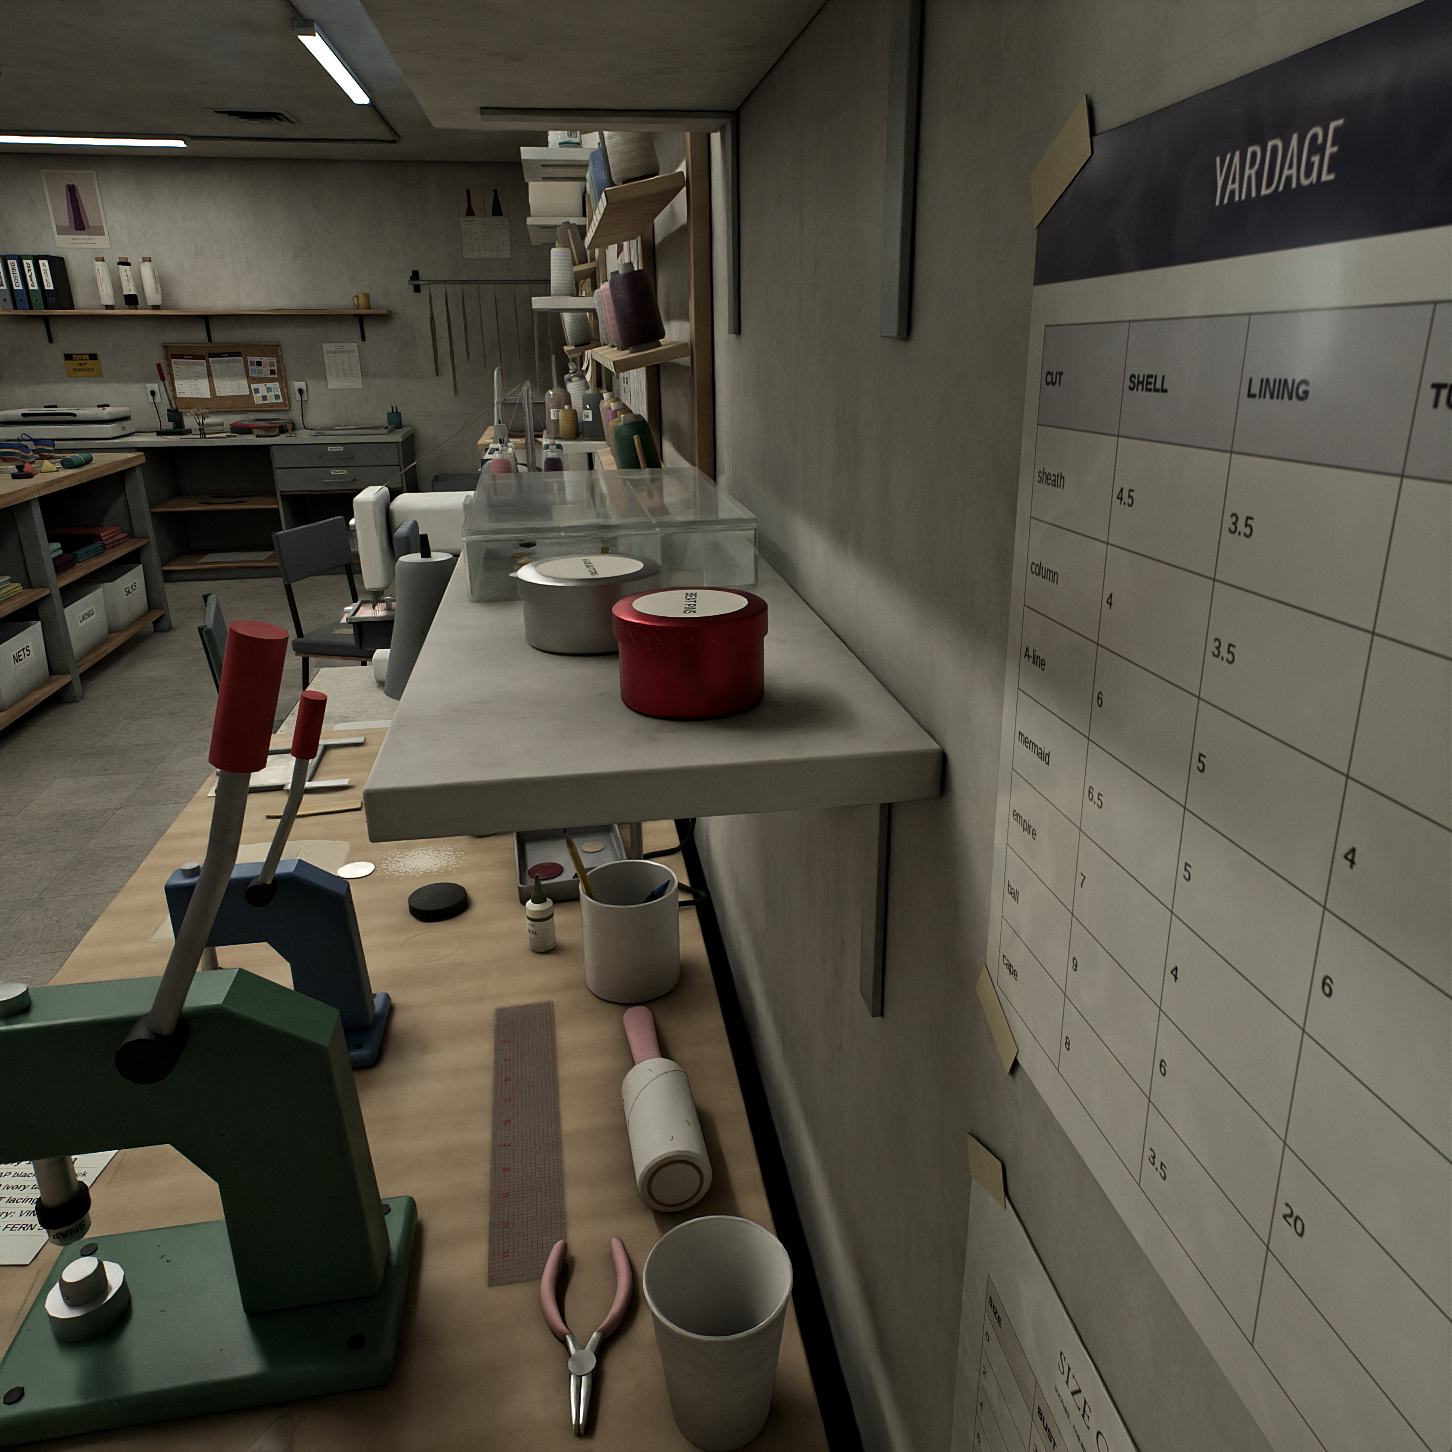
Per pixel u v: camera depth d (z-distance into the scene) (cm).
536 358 725.4
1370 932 19.9
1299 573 21.1
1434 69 17.4
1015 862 35.9
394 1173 79.2
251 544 734.0
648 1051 87.5
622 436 107.9
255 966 105.3
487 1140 82.2
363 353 708.9
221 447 711.6
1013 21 32.5
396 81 463.8
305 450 663.5
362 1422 61.5
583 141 354.1
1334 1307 21.7
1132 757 27.9
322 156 658.8
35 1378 62.2
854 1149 62.4
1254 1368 24.5
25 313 651.9
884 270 44.3
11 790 372.6
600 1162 79.8
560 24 55.3
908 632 46.1
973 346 37.0
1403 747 18.8
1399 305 18.3
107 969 105.3
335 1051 62.2
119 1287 65.6
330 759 156.0
